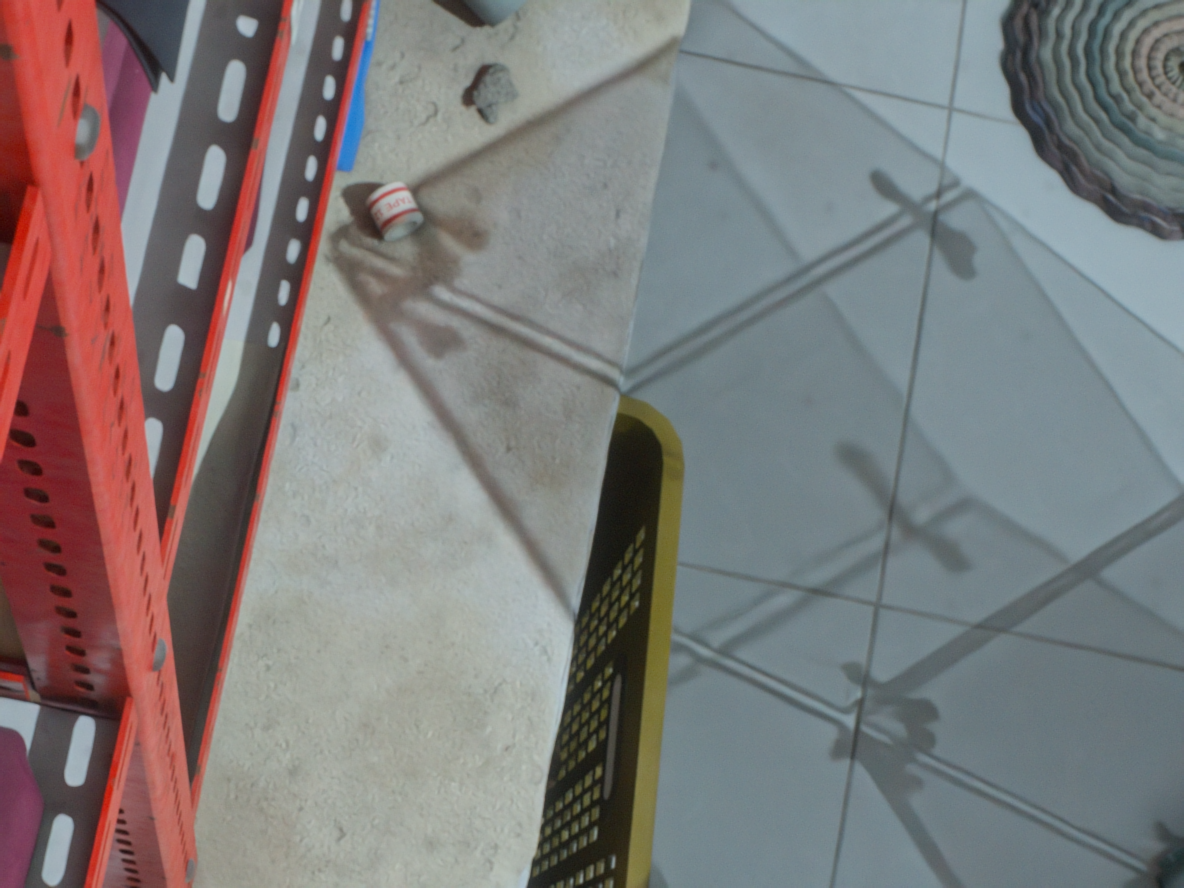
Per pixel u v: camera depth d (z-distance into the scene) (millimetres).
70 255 642
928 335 2097
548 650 1611
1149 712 2038
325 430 1636
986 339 2097
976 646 2047
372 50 1682
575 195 1668
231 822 1589
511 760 1597
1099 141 2120
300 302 1555
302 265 1587
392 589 1617
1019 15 2141
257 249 1588
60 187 606
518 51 1687
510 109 1679
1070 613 2053
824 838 2017
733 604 2052
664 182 2120
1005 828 2020
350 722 1601
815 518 2066
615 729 1781
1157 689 2042
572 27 1691
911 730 2034
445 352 1647
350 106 1672
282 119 1605
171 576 1548
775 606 2052
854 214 2116
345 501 1628
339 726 1601
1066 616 2053
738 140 2128
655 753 1696
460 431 1637
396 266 1658
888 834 2018
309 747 1598
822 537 2063
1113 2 2144
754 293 2102
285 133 1603
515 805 1592
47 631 974
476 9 1670
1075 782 2027
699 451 2076
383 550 1622
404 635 1612
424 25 1690
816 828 2019
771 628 2049
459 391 1642
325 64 1613
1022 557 2062
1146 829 2020
